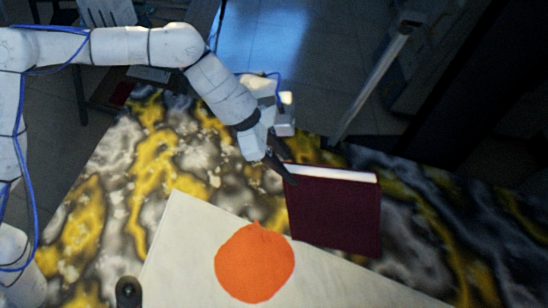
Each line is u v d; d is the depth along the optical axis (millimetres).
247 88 574
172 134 1187
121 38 538
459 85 960
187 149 1130
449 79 949
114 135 1206
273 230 895
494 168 1721
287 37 2786
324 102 2180
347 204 565
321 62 2497
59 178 1897
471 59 913
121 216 965
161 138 1177
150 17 1786
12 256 611
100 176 1076
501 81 932
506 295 745
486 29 853
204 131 1185
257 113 557
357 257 830
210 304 778
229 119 554
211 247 876
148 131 1207
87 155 2007
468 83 950
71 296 815
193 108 1278
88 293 817
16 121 560
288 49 2656
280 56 2595
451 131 1050
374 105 2123
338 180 546
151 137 1184
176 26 532
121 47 537
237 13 3161
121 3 1586
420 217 892
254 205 957
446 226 869
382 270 803
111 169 1093
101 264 867
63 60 606
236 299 781
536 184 1312
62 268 868
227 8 3251
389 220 893
